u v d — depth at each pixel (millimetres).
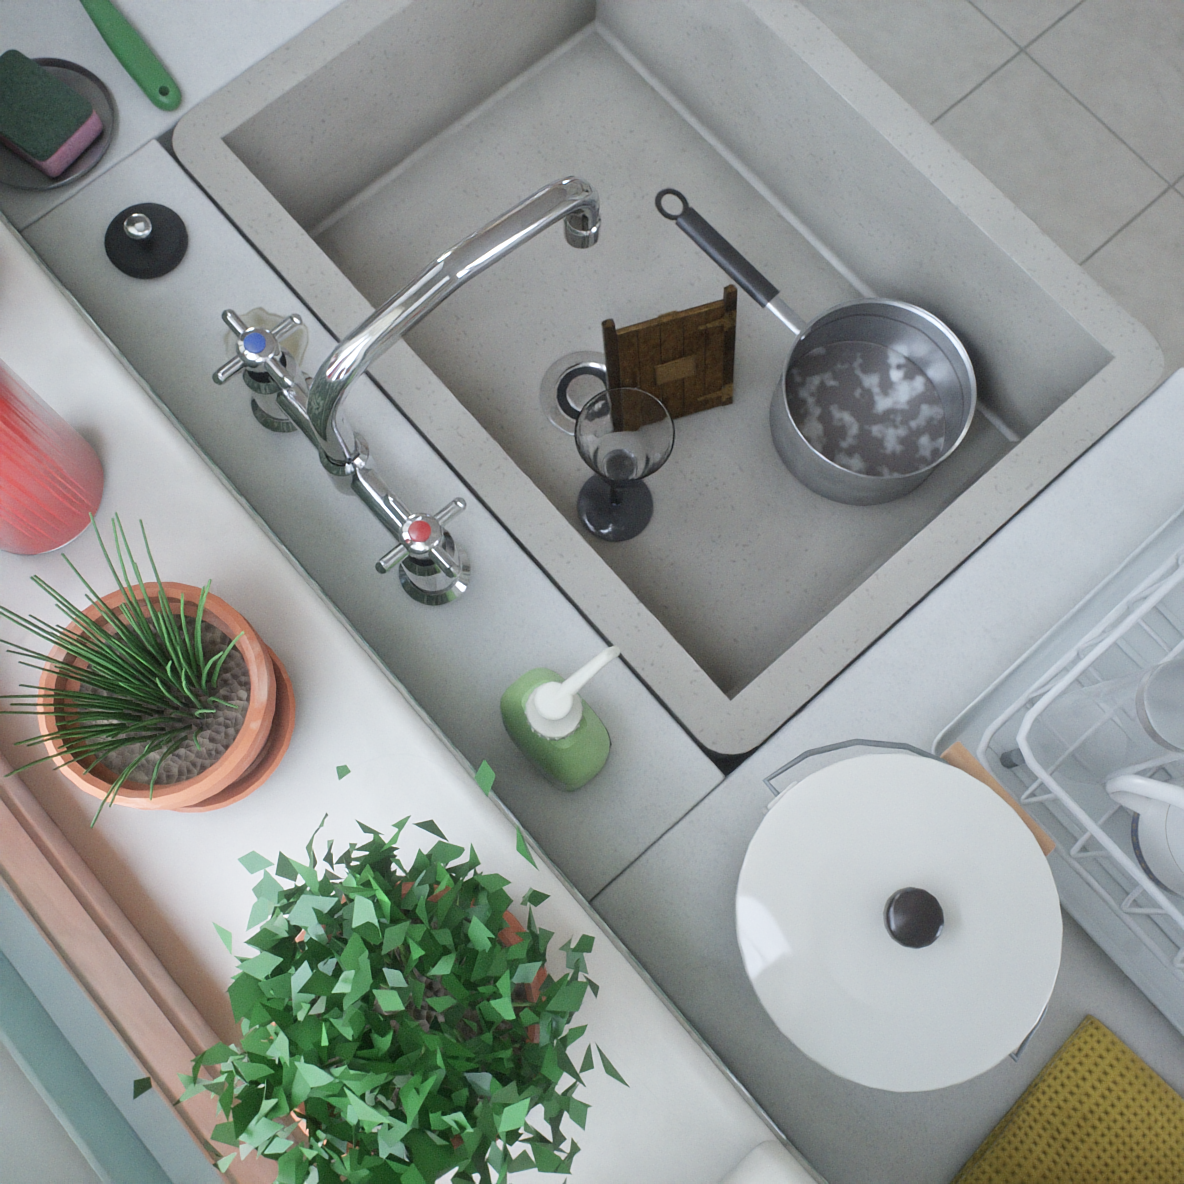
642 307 1133
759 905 668
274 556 664
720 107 1135
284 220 950
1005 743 861
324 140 1058
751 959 662
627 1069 601
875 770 688
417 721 645
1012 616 887
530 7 1117
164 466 672
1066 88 2039
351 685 644
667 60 1153
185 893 617
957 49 2053
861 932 661
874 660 877
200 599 513
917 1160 797
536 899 484
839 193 1077
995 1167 779
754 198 1163
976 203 964
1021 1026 656
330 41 990
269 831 625
